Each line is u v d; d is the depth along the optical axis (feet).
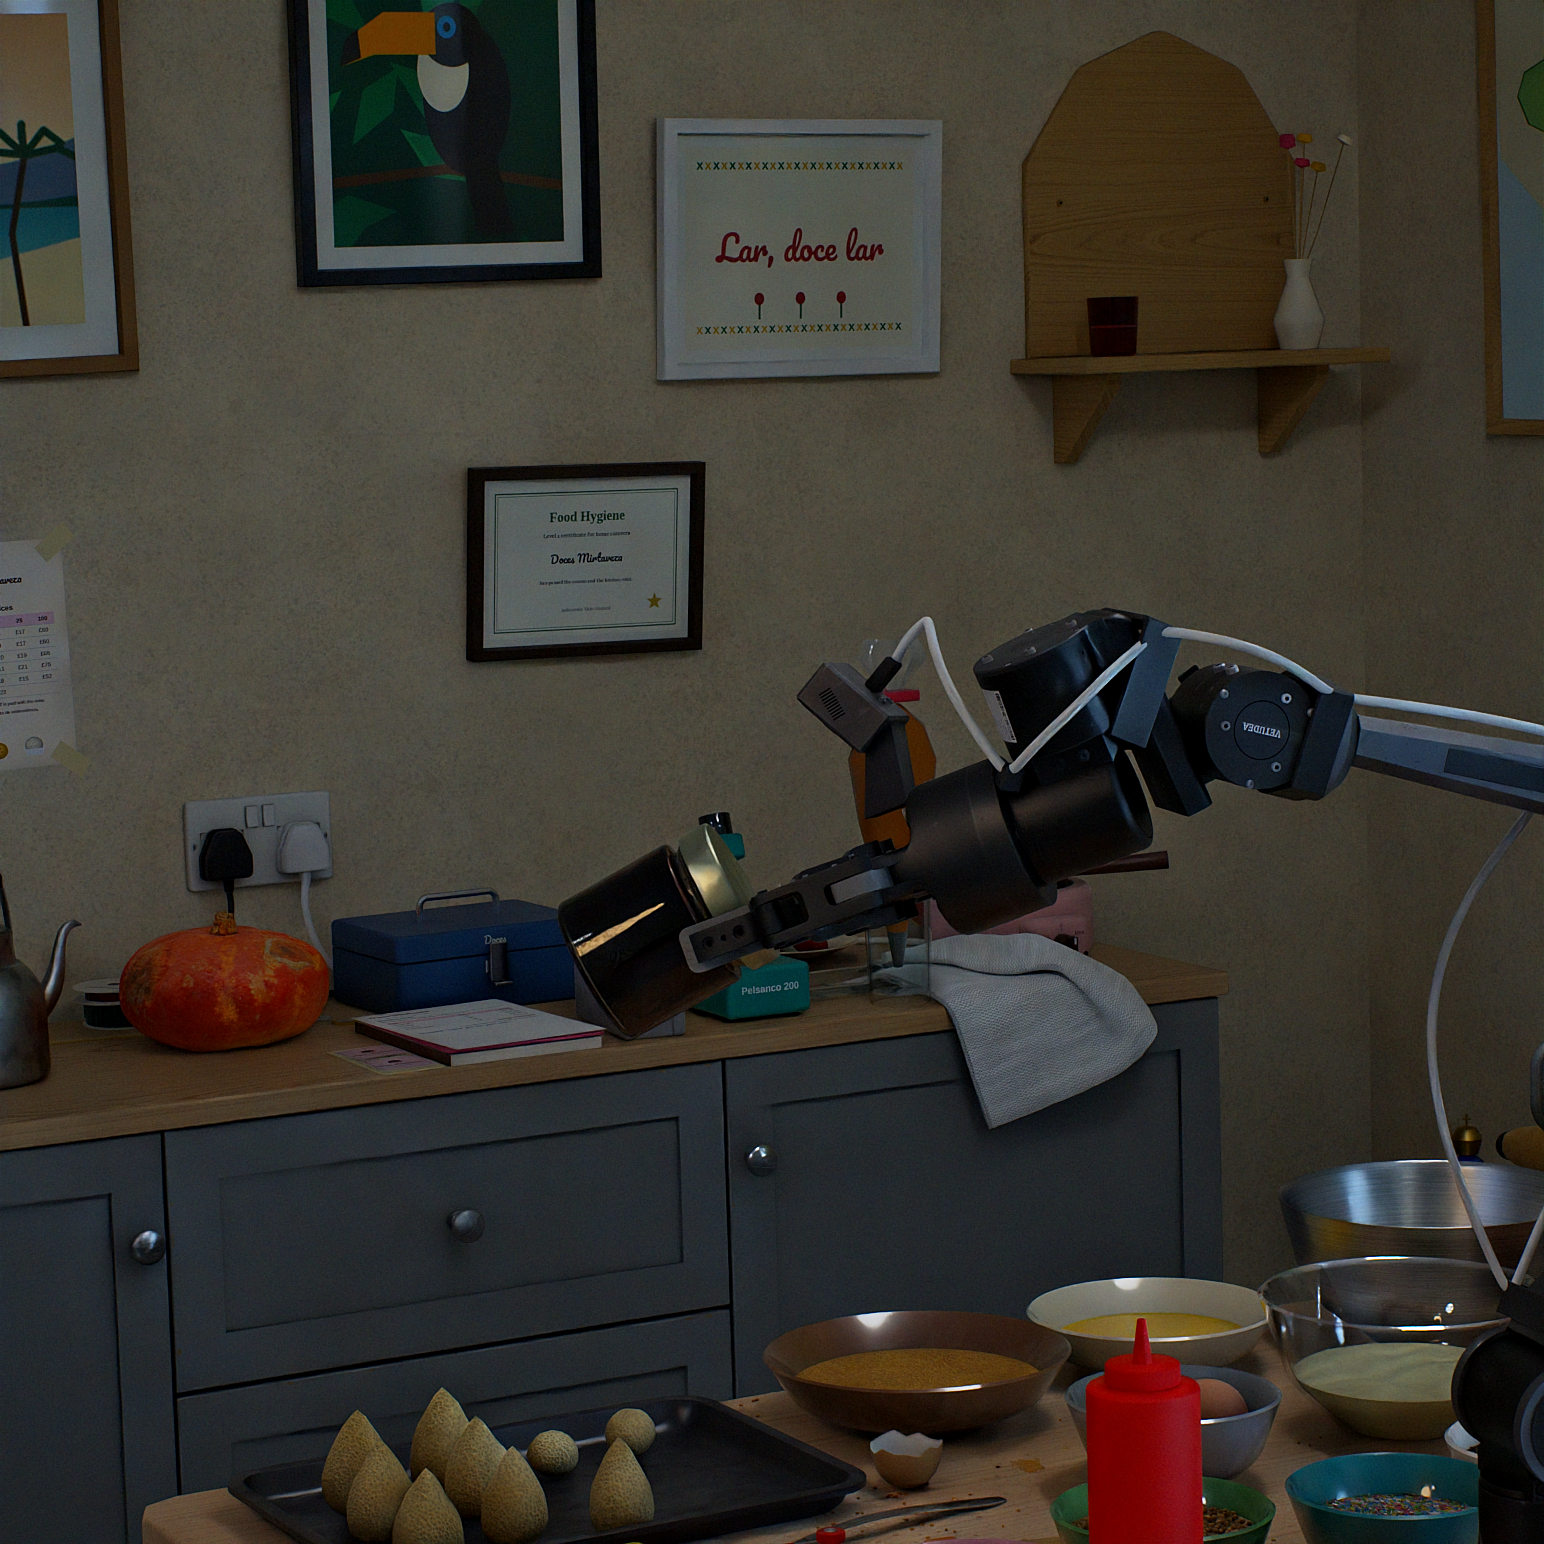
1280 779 5.990
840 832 13.314
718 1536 7.247
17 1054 10.932
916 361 13.226
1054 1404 8.056
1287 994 14.240
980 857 5.952
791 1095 11.597
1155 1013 12.177
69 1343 10.635
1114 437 13.692
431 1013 11.690
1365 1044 14.423
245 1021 11.314
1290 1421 7.882
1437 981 6.430
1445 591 13.823
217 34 12.052
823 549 13.191
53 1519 10.657
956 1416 7.686
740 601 13.061
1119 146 13.558
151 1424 10.748
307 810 12.373
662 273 12.755
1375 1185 8.780
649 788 12.962
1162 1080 12.231
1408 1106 14.256
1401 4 13.782
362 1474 7.203
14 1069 10.926
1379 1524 6.679
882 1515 7.226
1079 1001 11.943
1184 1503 6.217
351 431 12.366
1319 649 14.176
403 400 12.439
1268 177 13.856
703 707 13.030
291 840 12.278
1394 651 14.112
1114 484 13.708
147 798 12.155
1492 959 13.755
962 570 13.451
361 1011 12.036
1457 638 13.784
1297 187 13.960
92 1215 10.635
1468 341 13.599
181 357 12.086
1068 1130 12.083
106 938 12.132
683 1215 11.463
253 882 12.309
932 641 6.049
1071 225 13.495
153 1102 10.698
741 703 13.096
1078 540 13.659
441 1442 7.489
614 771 12.897
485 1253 11.193
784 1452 7.606
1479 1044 13.858
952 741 13.490
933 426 13.349
